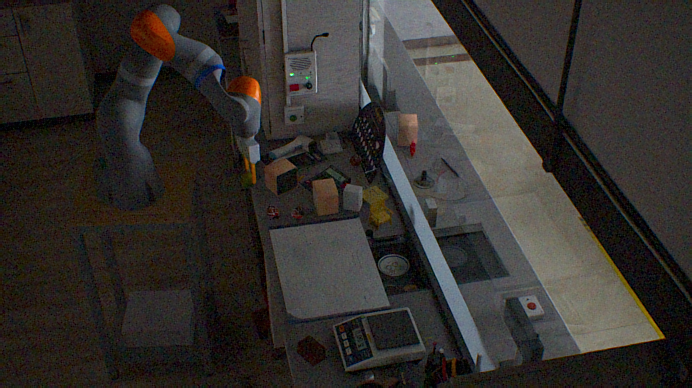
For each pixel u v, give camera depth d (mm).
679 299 1311
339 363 2614
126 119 3093
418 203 2979
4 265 4431
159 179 3378
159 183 3369
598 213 1542
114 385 3808
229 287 4305
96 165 3293
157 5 2927
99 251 4519
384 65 3643
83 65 5211
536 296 2841
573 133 1628
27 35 5011
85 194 3395
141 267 4421
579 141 1608
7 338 4028
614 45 1440
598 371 1354
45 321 4116
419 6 6090
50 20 4986
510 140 5339
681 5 1231
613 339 4023
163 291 3926
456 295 2674
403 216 3134
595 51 1509
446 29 6256
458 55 6203
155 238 4602
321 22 3250
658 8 1291
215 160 5172
